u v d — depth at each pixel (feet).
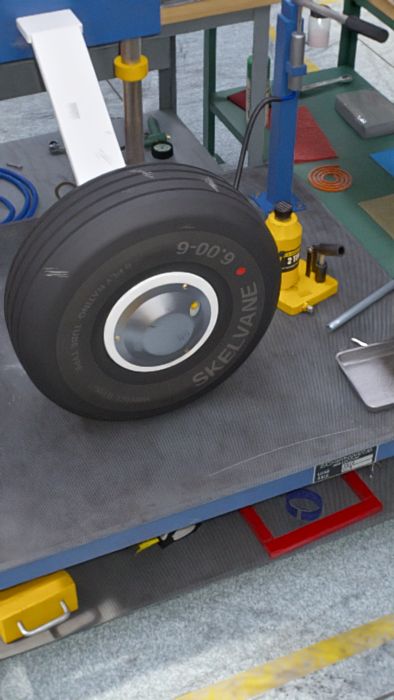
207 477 5.416
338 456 5.530
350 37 10.313
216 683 6.158
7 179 8.982
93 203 4.838
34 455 5.528
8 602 5.764
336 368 6.039
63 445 5.582
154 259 4.908
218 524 6.492
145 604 6.054
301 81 6.534
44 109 11.251
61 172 9.107
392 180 8.903
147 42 7.607
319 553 6.867
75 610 6.018
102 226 4.754
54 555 5.104
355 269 6.740
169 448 5.568
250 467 5.469
